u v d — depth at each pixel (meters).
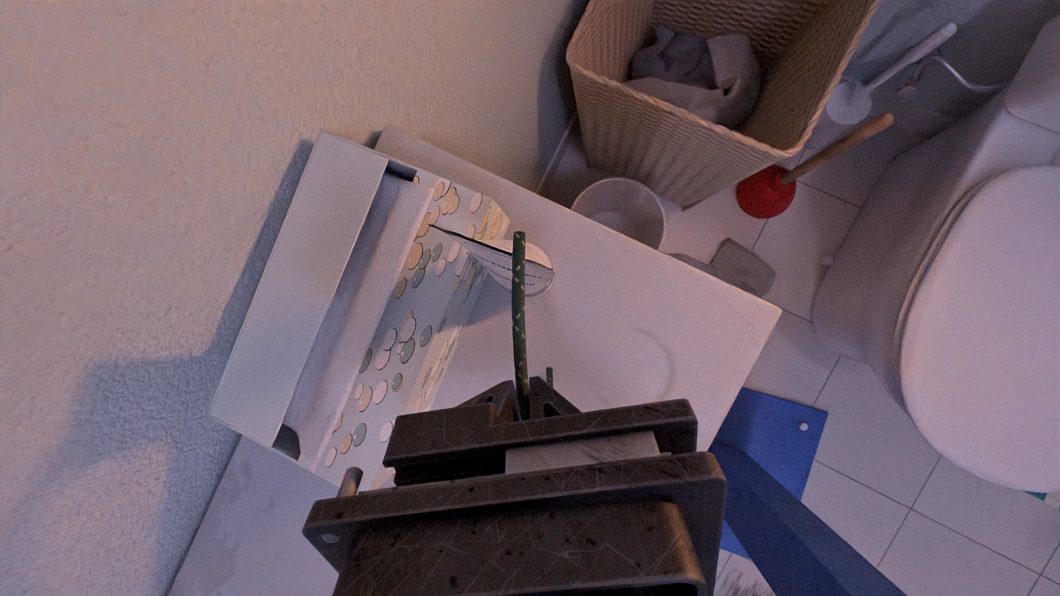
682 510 0.102
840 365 1.032
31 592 0.260
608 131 0.796
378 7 0.298
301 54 0.259
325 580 0.354
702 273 0.314
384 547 0.100
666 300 0.317
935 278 0.611
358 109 0.328
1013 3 0.668
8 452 0.211
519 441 0.113
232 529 0.366
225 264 0.280
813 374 1.040
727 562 1.066
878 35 0.826
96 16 0.166
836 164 1.034
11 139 0.160
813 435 1.028
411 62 0.361
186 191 0.232
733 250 1.045
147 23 0.182
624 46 0.869
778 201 0.983
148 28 0.183
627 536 0.091
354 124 0.331
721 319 0.312
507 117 0.633
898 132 1.016
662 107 0.591
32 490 0.231
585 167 1.117
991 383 0.594
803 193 1.044
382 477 0.293
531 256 0.213
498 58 0.512
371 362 0.275
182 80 0.205
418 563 0.095
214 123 0.229
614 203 1.027
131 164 0.201
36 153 0.168
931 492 1.004
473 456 0.116
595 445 0.110
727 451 1.006
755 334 0.309
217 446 0.361
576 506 0.099
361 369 0.276
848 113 0.900
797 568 0.600
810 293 1.042
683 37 0.898
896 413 1.015
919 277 0.634
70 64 0.166
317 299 0.280
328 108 0.299
